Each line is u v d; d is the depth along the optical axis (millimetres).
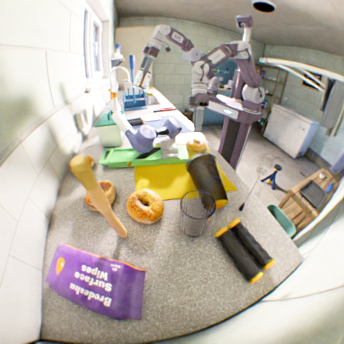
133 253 229
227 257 235
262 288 171
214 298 166
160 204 305
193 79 483
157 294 169
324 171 1184
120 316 101
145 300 155
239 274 203
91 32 700
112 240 244
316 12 484
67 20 241
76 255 160
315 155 2147
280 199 1454
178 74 2542
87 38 696
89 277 136
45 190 250
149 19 1666
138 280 171
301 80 2059
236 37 2320
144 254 231
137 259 220
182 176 430
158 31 496
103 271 152
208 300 163
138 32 1469
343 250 87
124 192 358
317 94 1816
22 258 90
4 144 115
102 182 338
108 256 213
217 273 208
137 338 87
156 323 120
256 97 667
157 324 118
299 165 2089
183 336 104
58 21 191
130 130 448
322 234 264
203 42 2249
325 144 1890
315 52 1468
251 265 195
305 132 1885
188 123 798
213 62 471
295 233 929
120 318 99
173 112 960
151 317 129
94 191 152
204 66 465
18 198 140
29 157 199
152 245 250
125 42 1502
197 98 470
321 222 437
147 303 151
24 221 139
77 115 494
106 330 84
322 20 543
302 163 2153
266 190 1579
